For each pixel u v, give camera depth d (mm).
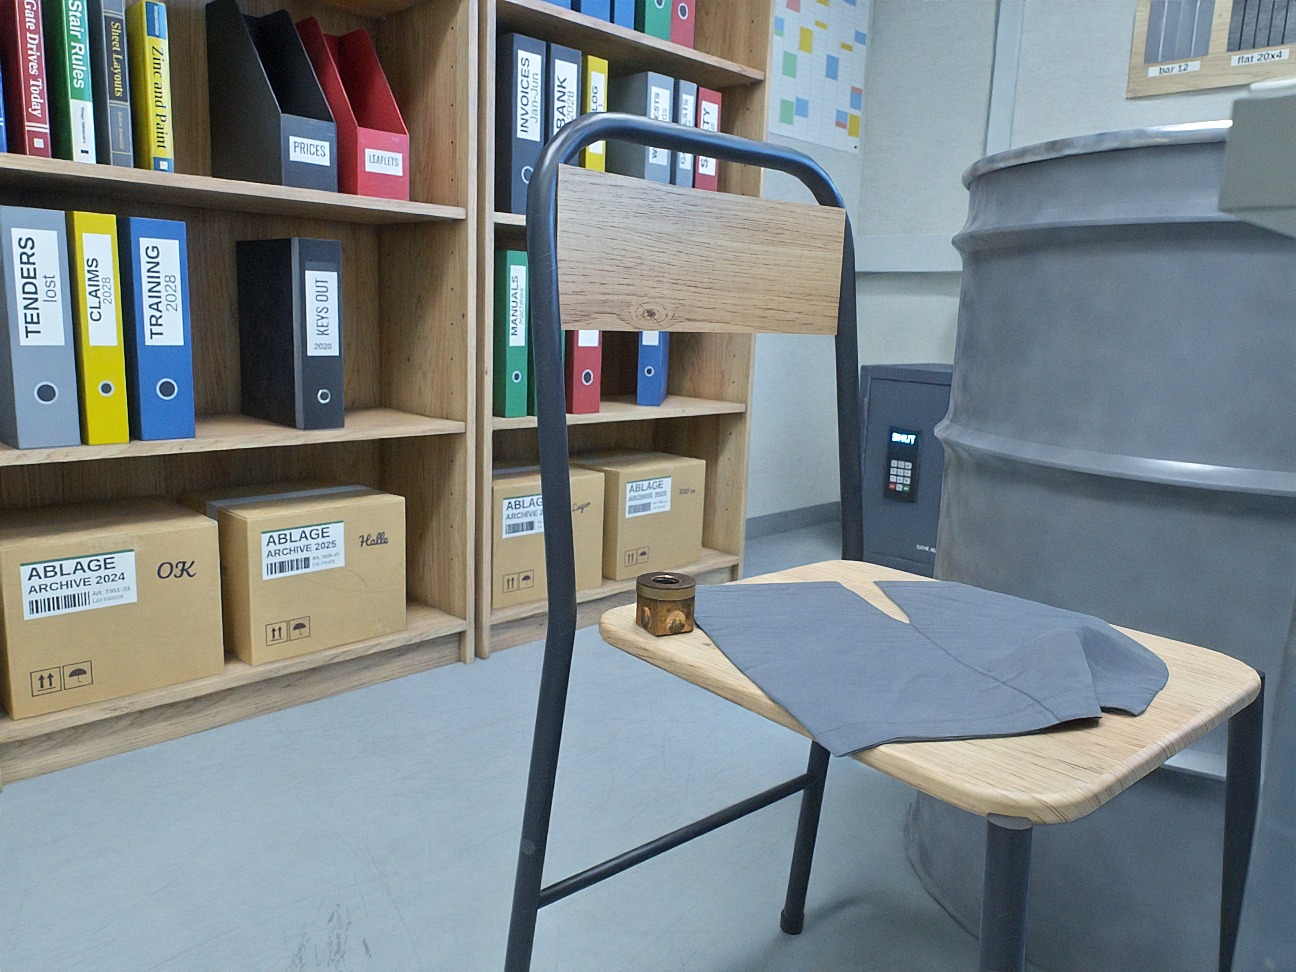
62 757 1400
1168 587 910
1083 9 2598
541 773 759
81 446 1350
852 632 719
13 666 1343
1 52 1319
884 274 3098
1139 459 909
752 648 676
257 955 1024
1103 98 2586
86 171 1296
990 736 550
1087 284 935
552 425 715
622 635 708
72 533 1400
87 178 1319
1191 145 856
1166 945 954
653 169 2042
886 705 585
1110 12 2552
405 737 1549
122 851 1205
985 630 736
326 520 1641
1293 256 827
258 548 1562
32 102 1283
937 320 2986
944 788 503
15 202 1501
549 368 711
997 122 2762
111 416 1370
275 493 1743
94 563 1394
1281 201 204
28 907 1089
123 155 1368
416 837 1261
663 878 1191
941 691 611
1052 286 968
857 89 3031
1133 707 594
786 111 2803
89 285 1325
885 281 3098
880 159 3067
